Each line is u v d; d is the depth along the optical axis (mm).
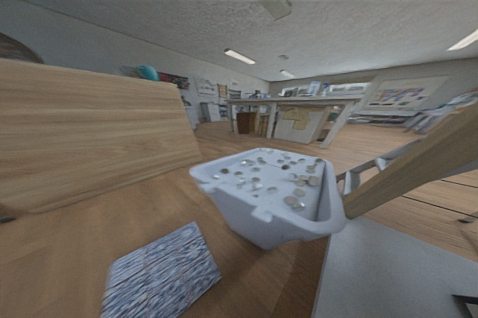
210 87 4372
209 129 3201
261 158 385
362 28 2183
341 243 395
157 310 339
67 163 616
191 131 1031
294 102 1675
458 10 1755
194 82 3925
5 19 1723
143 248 487
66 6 1836
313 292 384
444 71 3567
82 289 380
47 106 498
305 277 418
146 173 943
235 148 1739
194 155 1187
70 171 638
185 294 370
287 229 152
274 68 4442
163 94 760
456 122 227
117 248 491
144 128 778
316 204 213
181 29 2322
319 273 429
